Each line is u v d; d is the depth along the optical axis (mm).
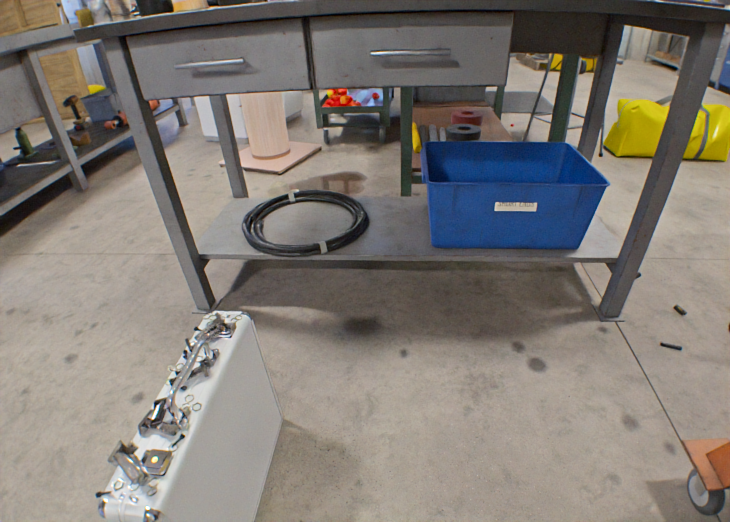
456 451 894
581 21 1155
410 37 806
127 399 1035
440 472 855
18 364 1140
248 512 738
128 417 987
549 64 2232
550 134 1572
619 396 987
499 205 1107
